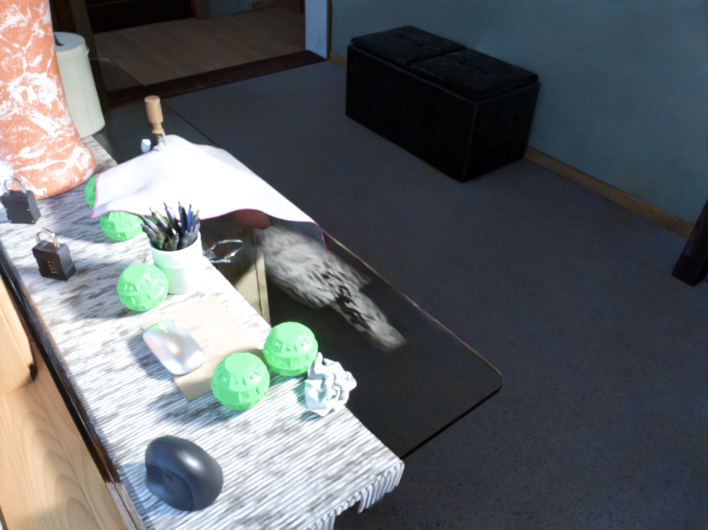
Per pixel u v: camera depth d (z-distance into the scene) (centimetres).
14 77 104.7
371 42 297.8
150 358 85.6
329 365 84.5
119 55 397.8
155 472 67.5
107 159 130.8
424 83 272.1
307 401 79.8
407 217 254.9
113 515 71.8
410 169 288.0
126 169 112.2
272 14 482.8
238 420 77.6
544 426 171.5
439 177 282.8
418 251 235.9
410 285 219.3
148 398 79.9
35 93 108.8
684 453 165.8
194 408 78.9
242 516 67.1
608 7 241.1
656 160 248.7
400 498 152.4
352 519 147.6
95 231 109.5
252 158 291.6
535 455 163.8
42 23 105.3
